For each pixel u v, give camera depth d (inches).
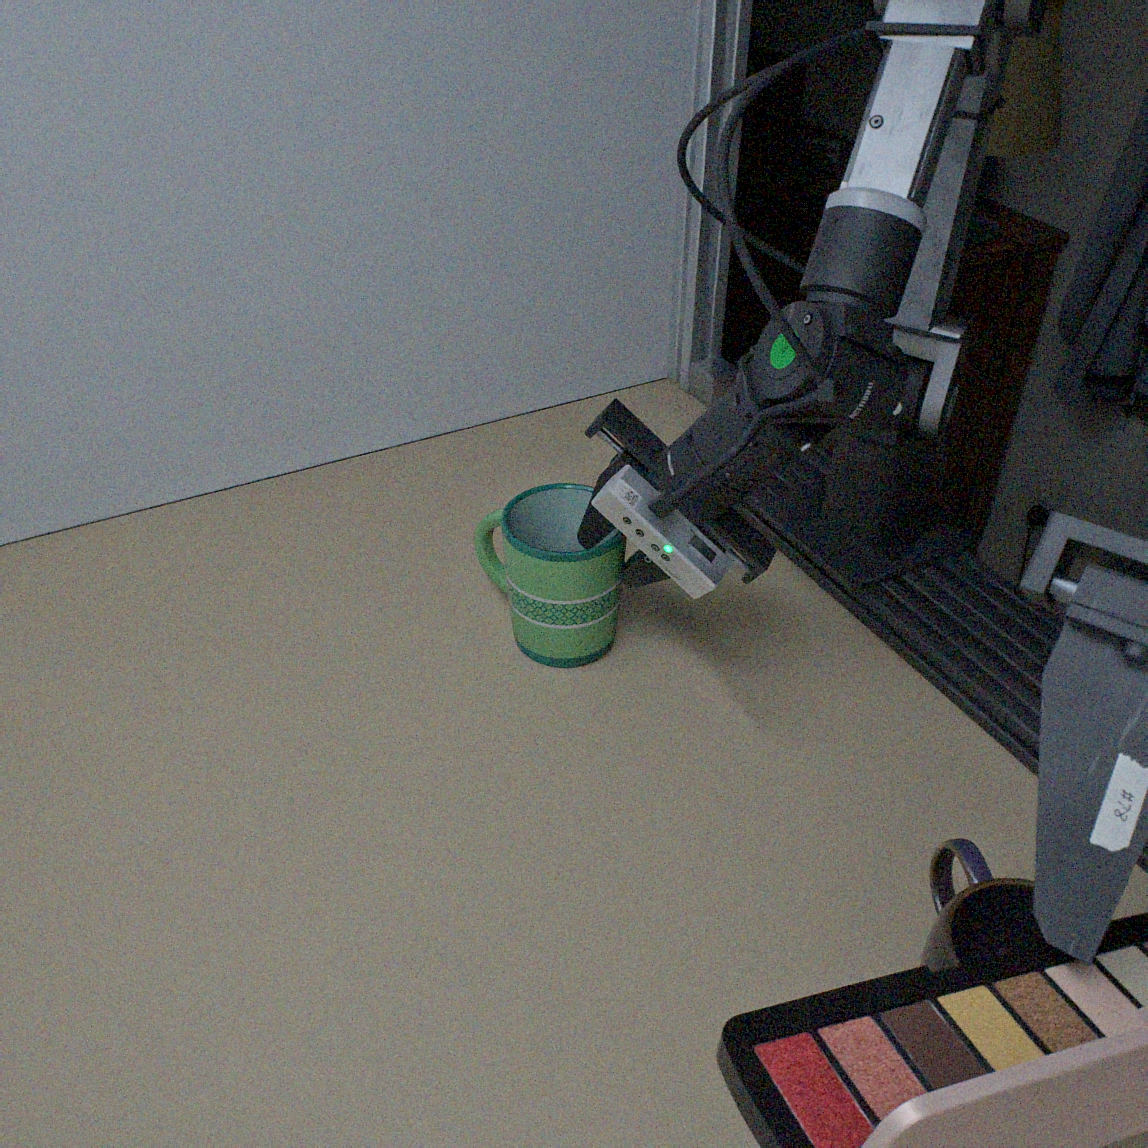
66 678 32.27
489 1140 21.84
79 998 24.22
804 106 90.42
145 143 32.88
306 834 27.80
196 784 29.09
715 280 43.57
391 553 37.15
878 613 33.38
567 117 38.67
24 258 33.03
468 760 29.79
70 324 34.65
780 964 24.94
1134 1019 9.99
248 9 32.25
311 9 33.03
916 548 35.03
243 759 29.79
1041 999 10.04
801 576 36.23
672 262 44.04
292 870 26.93
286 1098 22.49
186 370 37.17
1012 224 71.49
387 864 27.08
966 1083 7.38
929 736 30.55
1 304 33.41
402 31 34.57
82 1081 22.75
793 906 26.16
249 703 31.48
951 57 24.59
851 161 25.42
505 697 31.71
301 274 37.24
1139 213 59.87
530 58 36.93
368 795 28.81
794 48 89.56
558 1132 21.96
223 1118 22.16
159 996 24.27
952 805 28.61
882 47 25.64
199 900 26.24
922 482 35.50
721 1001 24.22
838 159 81.93
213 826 27.99
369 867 27.01
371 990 24.40
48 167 32.04
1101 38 65.70
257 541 37.67
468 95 36.63
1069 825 10.28
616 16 37.54
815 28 86.79
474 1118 22.18
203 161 33.90
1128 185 57.55
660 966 24.89
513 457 42.00
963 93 28.26
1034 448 78.91
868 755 29.98
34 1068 22.97
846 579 33.76
